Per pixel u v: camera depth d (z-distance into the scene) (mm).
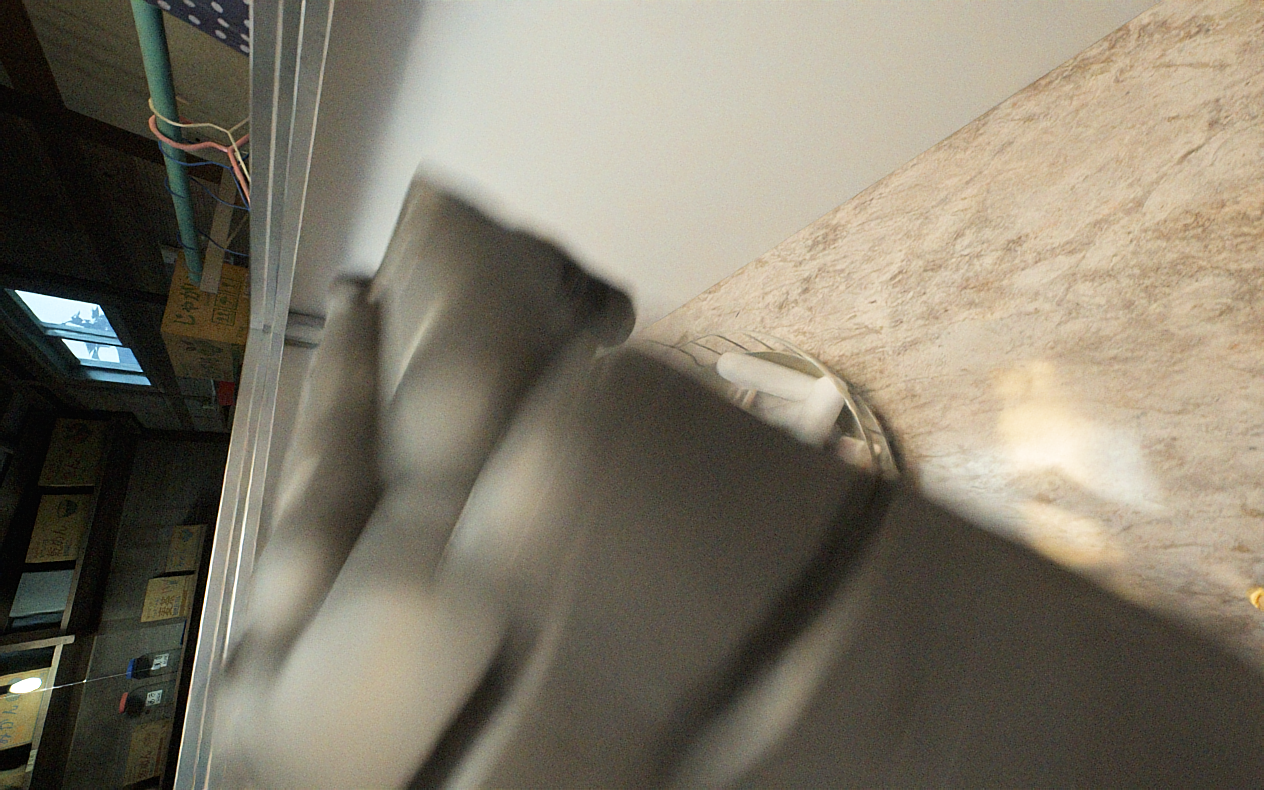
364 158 410
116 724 2705
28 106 951
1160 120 348
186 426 3160
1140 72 359
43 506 2485
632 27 329
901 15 343
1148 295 343
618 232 549
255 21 269
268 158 358
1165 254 339
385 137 392
